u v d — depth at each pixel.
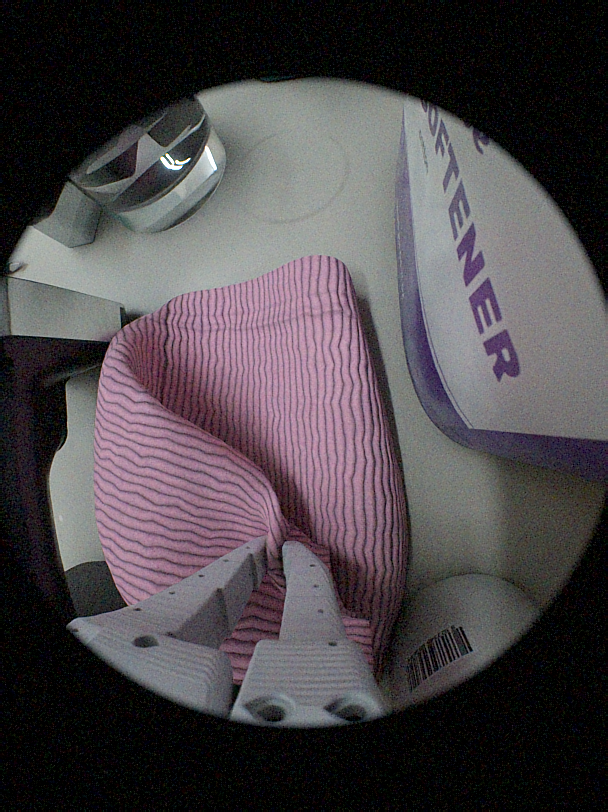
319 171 0.137
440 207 0.057
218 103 0.154
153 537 0.090
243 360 0.135
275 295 0.121
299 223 0.138
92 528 0.152
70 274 0.166
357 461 0.103
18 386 0.090
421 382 0.101
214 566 0.082
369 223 0.131
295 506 0.121
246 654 0.084
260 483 0.103
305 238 0.137
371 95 0.135
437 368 0.080
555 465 0.050
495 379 0.051
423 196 0.069
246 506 0.103
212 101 0.155
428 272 0.072
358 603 0.103
